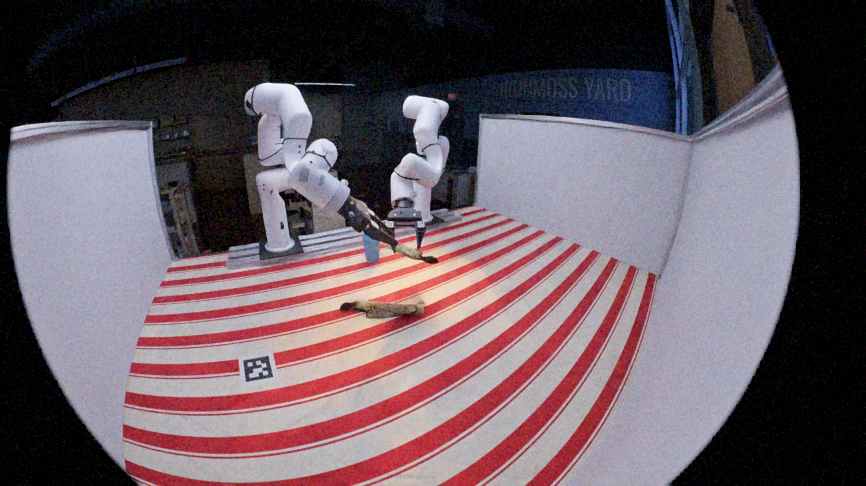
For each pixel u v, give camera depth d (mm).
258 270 781
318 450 236
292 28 5390
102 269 243
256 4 3625
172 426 146
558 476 136
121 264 340
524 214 1269
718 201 167
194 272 684
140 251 469
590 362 377
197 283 629
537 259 895
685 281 252
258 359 417
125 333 251
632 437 85
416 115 888
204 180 4712
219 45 5260
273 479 148
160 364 275
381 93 10527
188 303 523
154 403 166
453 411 337
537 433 248
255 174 3492
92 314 148
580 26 3268
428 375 431
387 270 855
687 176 490
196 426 183
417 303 681
